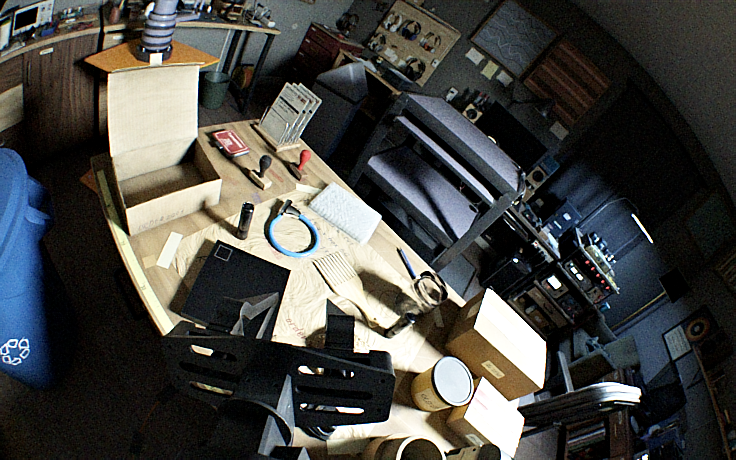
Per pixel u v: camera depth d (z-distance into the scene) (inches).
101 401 18.74
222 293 14.79
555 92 80.80
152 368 28.34
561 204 88.20
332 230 25.22
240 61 78.72
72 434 11.37
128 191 13.50
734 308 52.80
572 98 79.10
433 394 17.54
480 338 22.33
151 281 12.34
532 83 82.88
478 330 22.17
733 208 63.90
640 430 52.67
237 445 3.24
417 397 18.72
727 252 65.62
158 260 13.30
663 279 82.68
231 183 20.91
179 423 26.56
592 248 78.68
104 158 12.75
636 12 41.97
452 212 60.17
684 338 67.40
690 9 24.22
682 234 78.89
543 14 71.89
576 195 91.64
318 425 5.90
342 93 72.17
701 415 42.54
